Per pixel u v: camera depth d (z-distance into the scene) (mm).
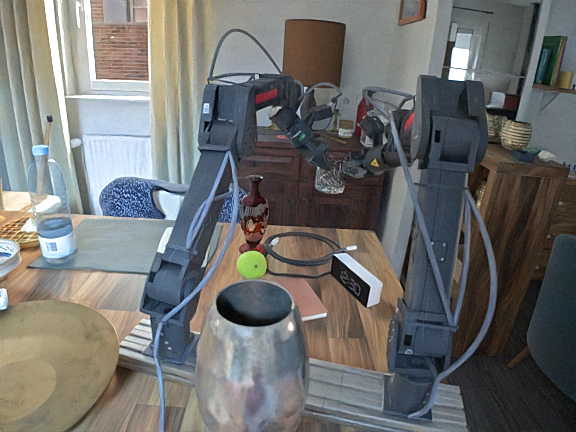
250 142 637
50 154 2030
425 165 494
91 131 2222
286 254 957
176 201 1209
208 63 1953
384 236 2050
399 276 1931
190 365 558
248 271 799
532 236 1424
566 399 1435
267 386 330
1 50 1852
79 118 2188
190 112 2061
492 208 1369
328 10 1975
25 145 2016
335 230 1110
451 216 453
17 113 1927
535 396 1455
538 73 1965
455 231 454
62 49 2025
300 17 1988
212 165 598
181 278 533
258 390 328
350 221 2019
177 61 1948
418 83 484
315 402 508
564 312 1228
